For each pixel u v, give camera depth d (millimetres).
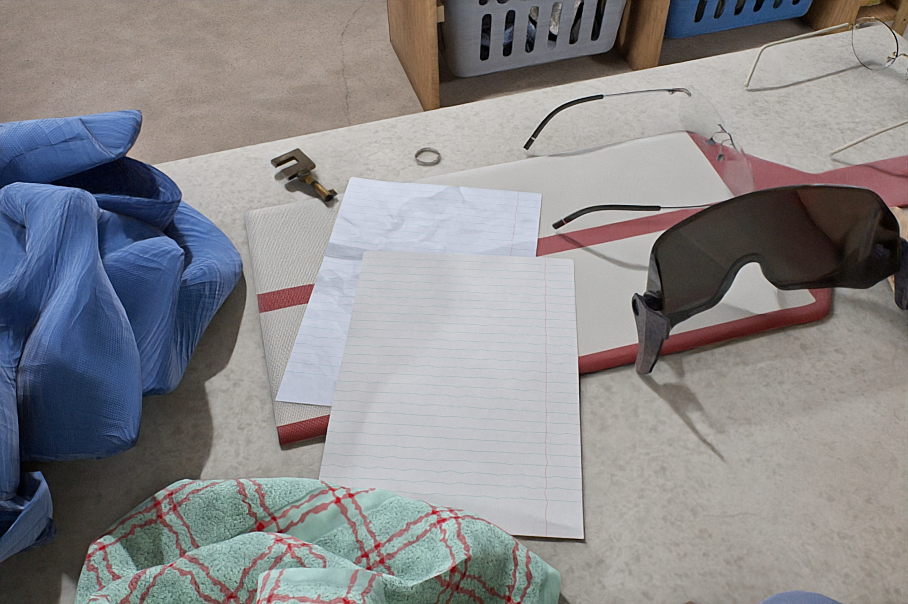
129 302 475
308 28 2451
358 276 563
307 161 636
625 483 456
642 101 701
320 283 558
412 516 419
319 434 477
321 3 2552
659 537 434
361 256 575
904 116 683
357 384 499
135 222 539
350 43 2391
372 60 2328
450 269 565
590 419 485
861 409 487
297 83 2255
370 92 2221
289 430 479
